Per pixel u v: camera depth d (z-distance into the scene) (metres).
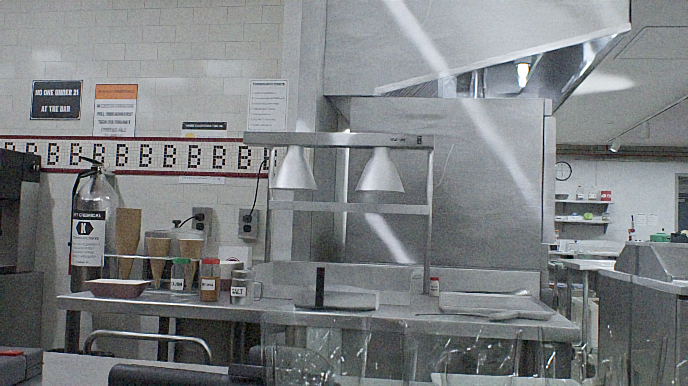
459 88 4.953
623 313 3.783
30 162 2.619
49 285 2.682
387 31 2.660
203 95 2.631
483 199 2.570
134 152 2.658
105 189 2.524
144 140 2.655
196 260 2.021
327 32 2.701
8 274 2.468
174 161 2.627
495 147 2.577
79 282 2.471
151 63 2.678
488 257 2.552
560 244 9.908
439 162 2.609
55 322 2.667
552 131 2.549
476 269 2.379
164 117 2.652
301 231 2.526
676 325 2.927
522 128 2.565
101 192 2.503
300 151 2.165
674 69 4.220
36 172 2.661
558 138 7.430
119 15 2.718
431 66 2.621
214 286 1.887
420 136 2.082
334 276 2.344
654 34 3.507
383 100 2.663
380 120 2.659
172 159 2.629
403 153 2.634
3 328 2.419
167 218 2.619
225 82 2.620
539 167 2.544
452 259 2.573
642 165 10.332
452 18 2.621
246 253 2.393
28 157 2.605
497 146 2.576
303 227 2.526
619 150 10.375
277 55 2.593
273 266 2.383
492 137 2.582
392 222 2.622
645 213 10.271
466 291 2.299
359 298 1.807
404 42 2.646
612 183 10.388
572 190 10.481
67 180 2.702
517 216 2.545
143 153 2.652
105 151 2.680
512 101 2.579
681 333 2.870
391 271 2.313
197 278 2.308
